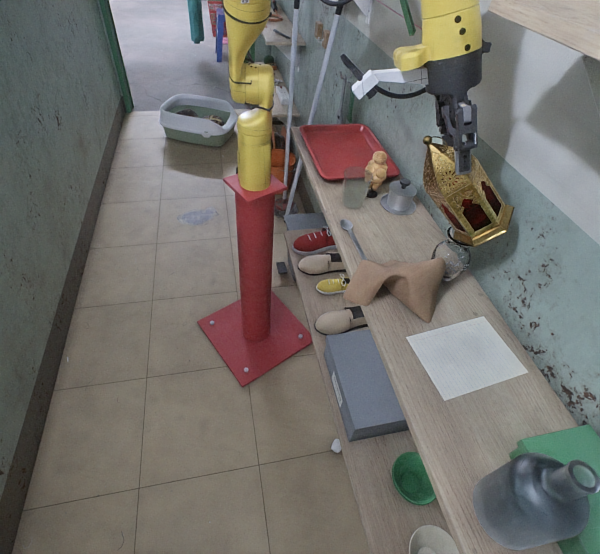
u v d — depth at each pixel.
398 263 0.756
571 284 0.575
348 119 1.360
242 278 1.351
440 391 0.608
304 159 1.092
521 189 0.653
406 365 0.638
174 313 1.708
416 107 0.961
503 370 0.644
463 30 0.458
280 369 1.552
